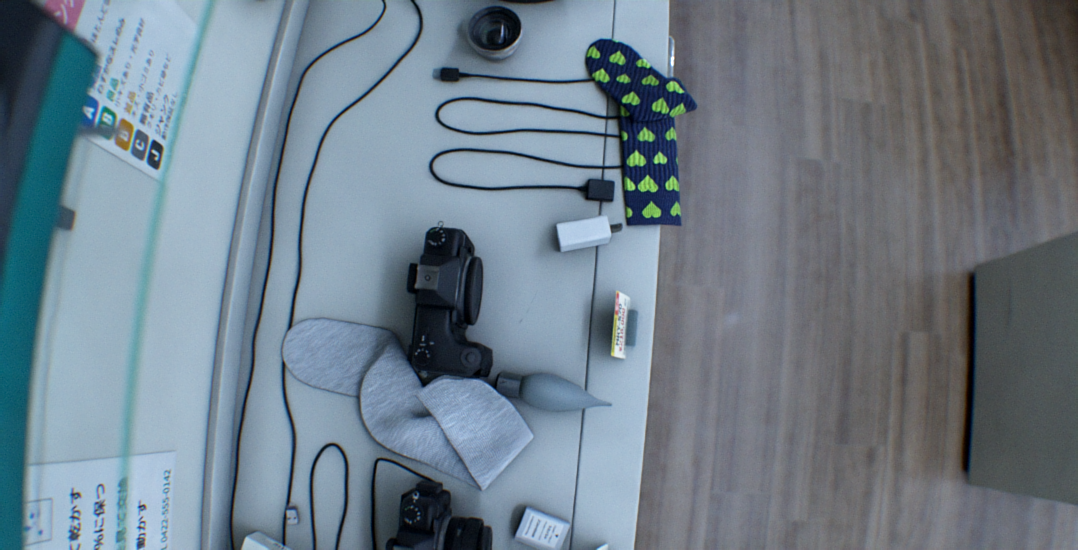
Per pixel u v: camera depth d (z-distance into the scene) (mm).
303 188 717
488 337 686
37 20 168
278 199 715
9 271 171
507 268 699
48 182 187
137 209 490
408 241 705
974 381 1525
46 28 174
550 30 748
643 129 718
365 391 660
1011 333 1384
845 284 1618
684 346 1595
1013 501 1501
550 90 734
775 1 1766
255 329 686
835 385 1572
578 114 729
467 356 600
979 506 1503
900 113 1703
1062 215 1647
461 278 621
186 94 206
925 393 1563
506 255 701
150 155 499
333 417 672
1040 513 1491
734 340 1596
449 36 748
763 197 1660
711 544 1506
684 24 1751
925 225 1644
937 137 1690
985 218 1647
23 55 165
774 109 1704
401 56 742
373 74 741
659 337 1600
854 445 1544
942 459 1530
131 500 486
